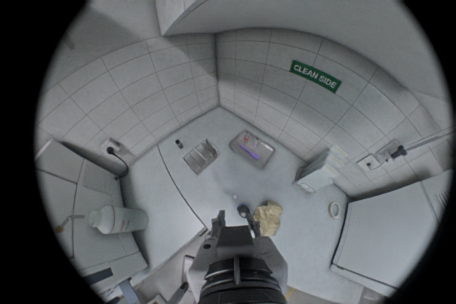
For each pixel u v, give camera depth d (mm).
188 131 579
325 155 325
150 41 167
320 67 211
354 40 66
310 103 318
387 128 120
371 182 222
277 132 545
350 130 244
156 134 460
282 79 337
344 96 206
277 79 351
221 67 500
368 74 109
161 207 289
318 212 327
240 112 665
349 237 175
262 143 562
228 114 715
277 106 441
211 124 633
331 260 159
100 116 142
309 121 367
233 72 474
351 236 170
